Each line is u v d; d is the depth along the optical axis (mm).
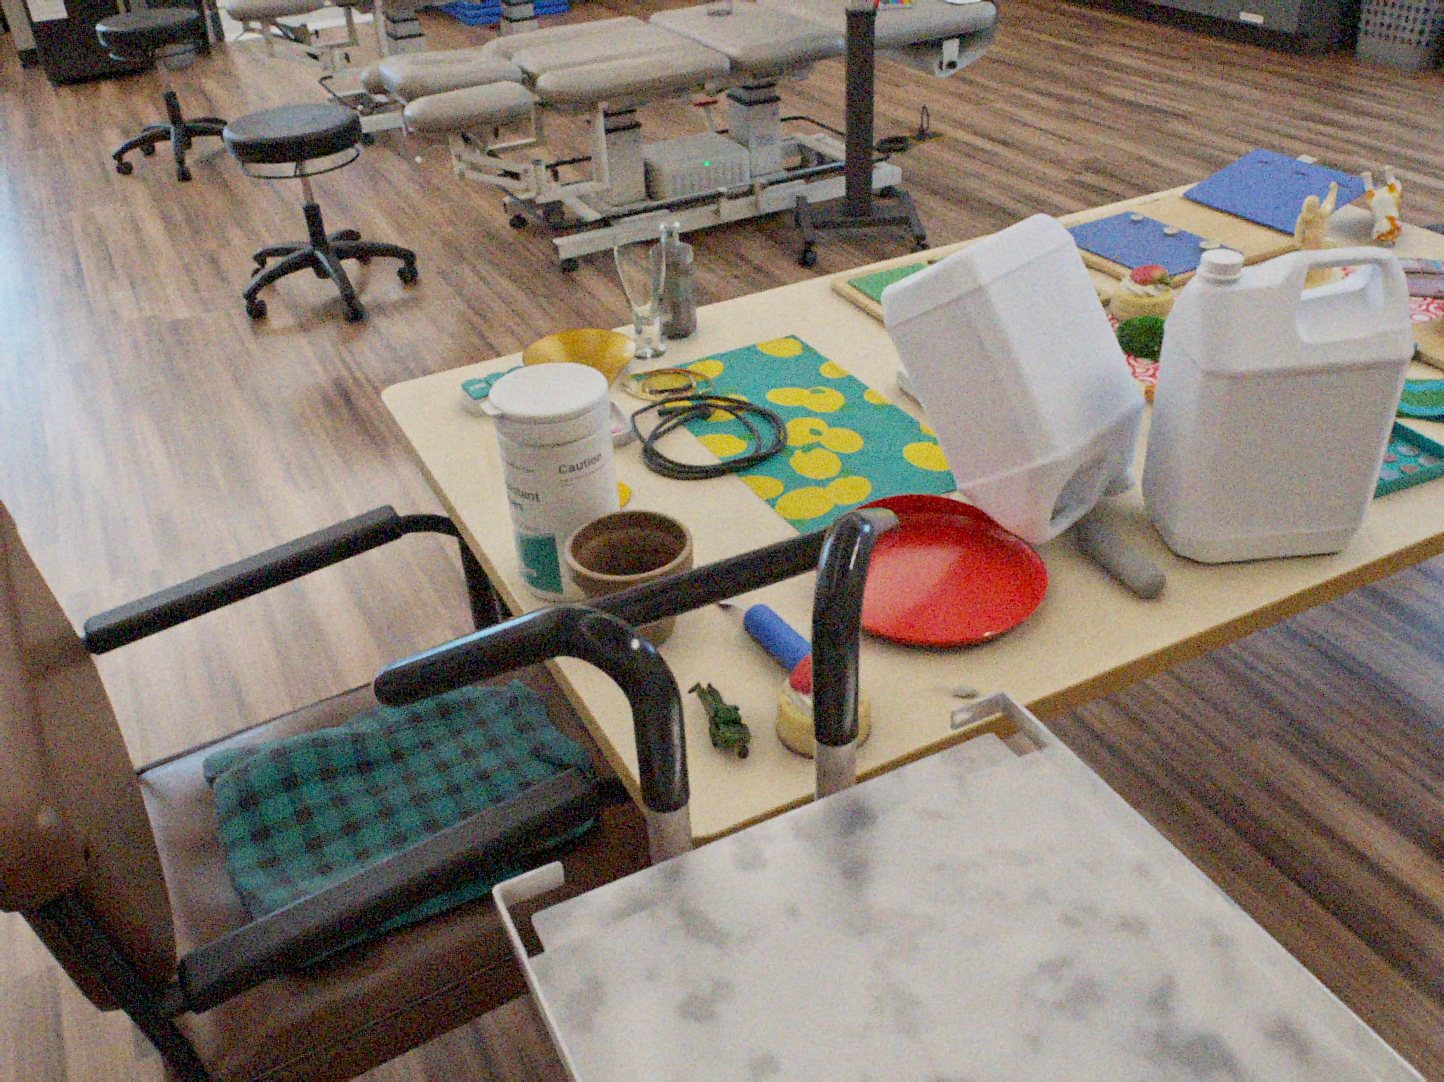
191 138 5101
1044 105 5188
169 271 4117
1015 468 1184
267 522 2797
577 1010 646
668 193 4097
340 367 3444
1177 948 659
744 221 4232
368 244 3838
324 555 1496
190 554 2705
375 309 3767
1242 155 4537
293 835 1326
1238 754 2052
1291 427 1134
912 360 1217
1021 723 793
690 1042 628
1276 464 1154
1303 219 1679
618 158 4027
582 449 1142
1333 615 2336
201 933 1257
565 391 1149
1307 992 621
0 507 1268
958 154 4712
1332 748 2052
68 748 1031
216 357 3539
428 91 3581
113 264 4197
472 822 1109
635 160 4056
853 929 680
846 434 1472
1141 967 651
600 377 1166
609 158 4013
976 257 1151
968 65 5786
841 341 1683
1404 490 1315
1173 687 2194
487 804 1362
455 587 2554
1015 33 6256
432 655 750
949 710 1070
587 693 1112
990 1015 632
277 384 3376
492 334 3574
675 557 1159
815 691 754
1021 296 1172
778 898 700
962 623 1158
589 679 1128
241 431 3162
